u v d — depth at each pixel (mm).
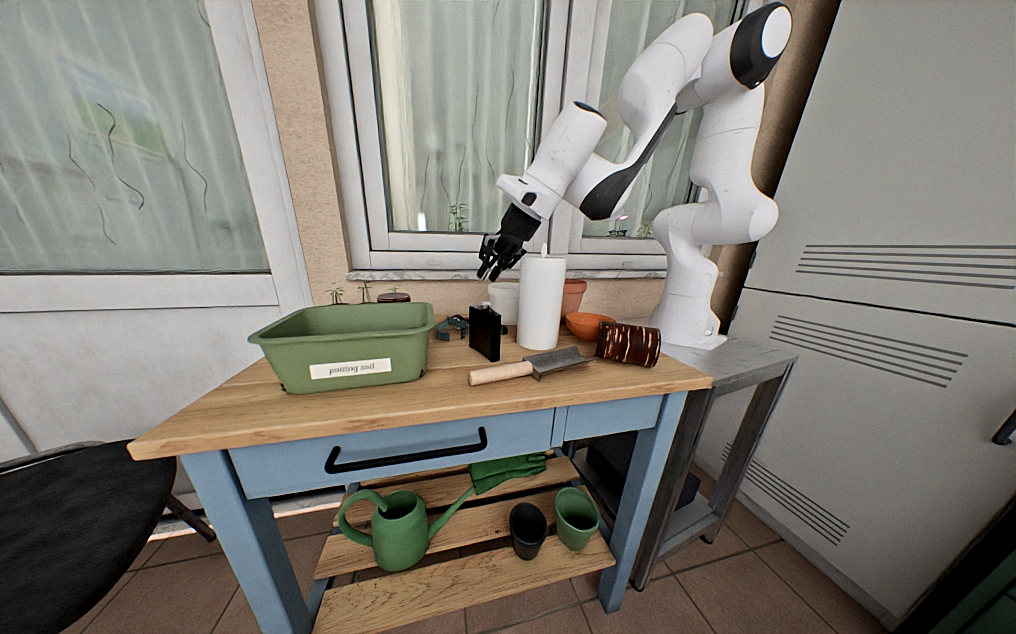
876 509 648
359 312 497
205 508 329
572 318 639
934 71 550
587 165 447
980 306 514
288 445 333
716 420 1021
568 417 430
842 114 676
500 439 408
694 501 829
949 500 553
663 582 736
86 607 382
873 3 622
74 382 703
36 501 491
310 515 897
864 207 648
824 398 729
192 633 624
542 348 529
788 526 818
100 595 399
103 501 510
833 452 716
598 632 638
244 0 530
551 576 584
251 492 343
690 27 434
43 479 527
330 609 524
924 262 571
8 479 521
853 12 652
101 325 676
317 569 588
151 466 600
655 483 528
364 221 704
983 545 553
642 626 650
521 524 666
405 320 523
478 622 651
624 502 581
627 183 434
